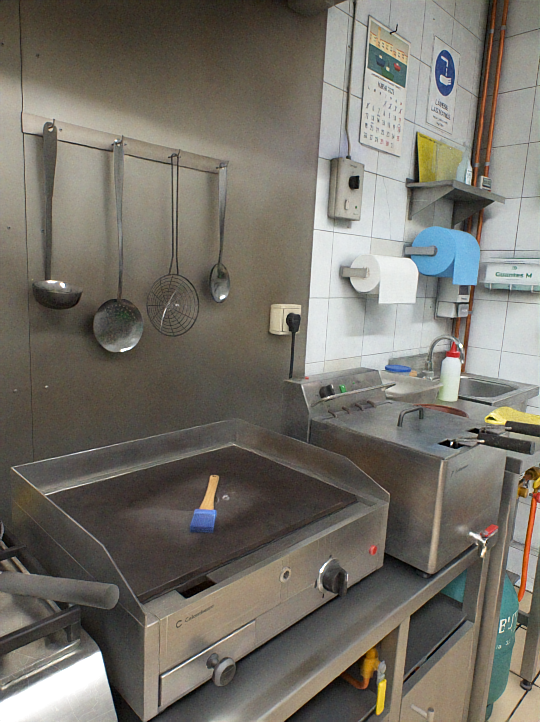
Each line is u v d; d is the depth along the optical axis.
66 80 0.963
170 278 1.193
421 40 1.751
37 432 1.031
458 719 1.217
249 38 1.242
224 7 1.179
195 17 1.131
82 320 1.060
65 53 0.955
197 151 1.190
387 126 1.685
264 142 1.328
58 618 0.564
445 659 1.093
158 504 0.868
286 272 1.462
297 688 0.694
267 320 1.439
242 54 1.235
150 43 1.068
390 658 0.932
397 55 1.663
